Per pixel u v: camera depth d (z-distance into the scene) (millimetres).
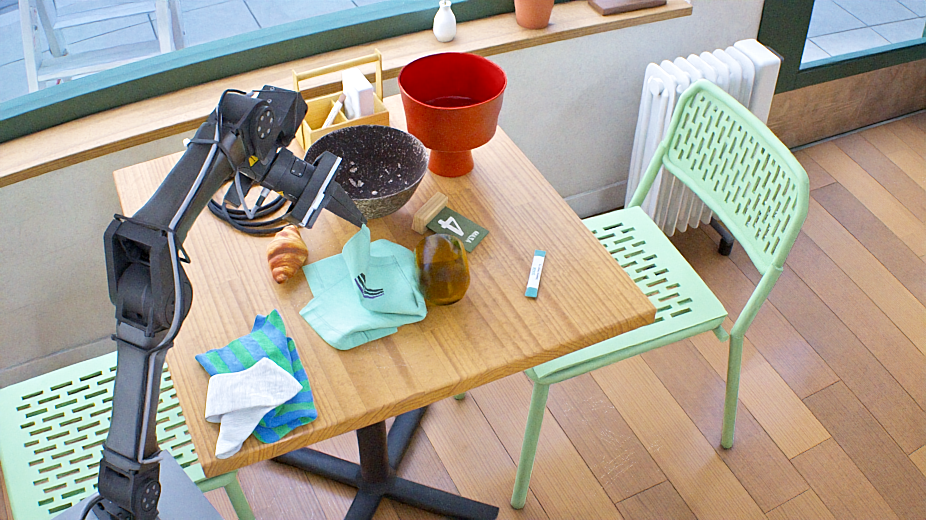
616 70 2415
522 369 1340
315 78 2043
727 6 2441
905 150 3042
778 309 2454
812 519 1959
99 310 2150
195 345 1323
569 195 2643
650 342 1761
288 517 1957
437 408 2194
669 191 2403
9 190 1830
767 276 1732
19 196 1852
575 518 1975
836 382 2262
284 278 1400
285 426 1218
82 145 1855
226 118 1138
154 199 1058
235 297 1398
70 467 1500
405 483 1983
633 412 2194
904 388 2243
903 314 2444
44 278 2015
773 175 1732
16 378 2136
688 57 2288
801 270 2571
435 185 1607
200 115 1934
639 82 2480
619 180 2698
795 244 2653
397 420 2109
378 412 1256
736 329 1803
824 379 2270
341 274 1436
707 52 2278
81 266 2046
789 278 2545
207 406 1227
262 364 1268
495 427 2157
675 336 1775
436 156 1611
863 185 2879
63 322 2119
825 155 2993
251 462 1206
